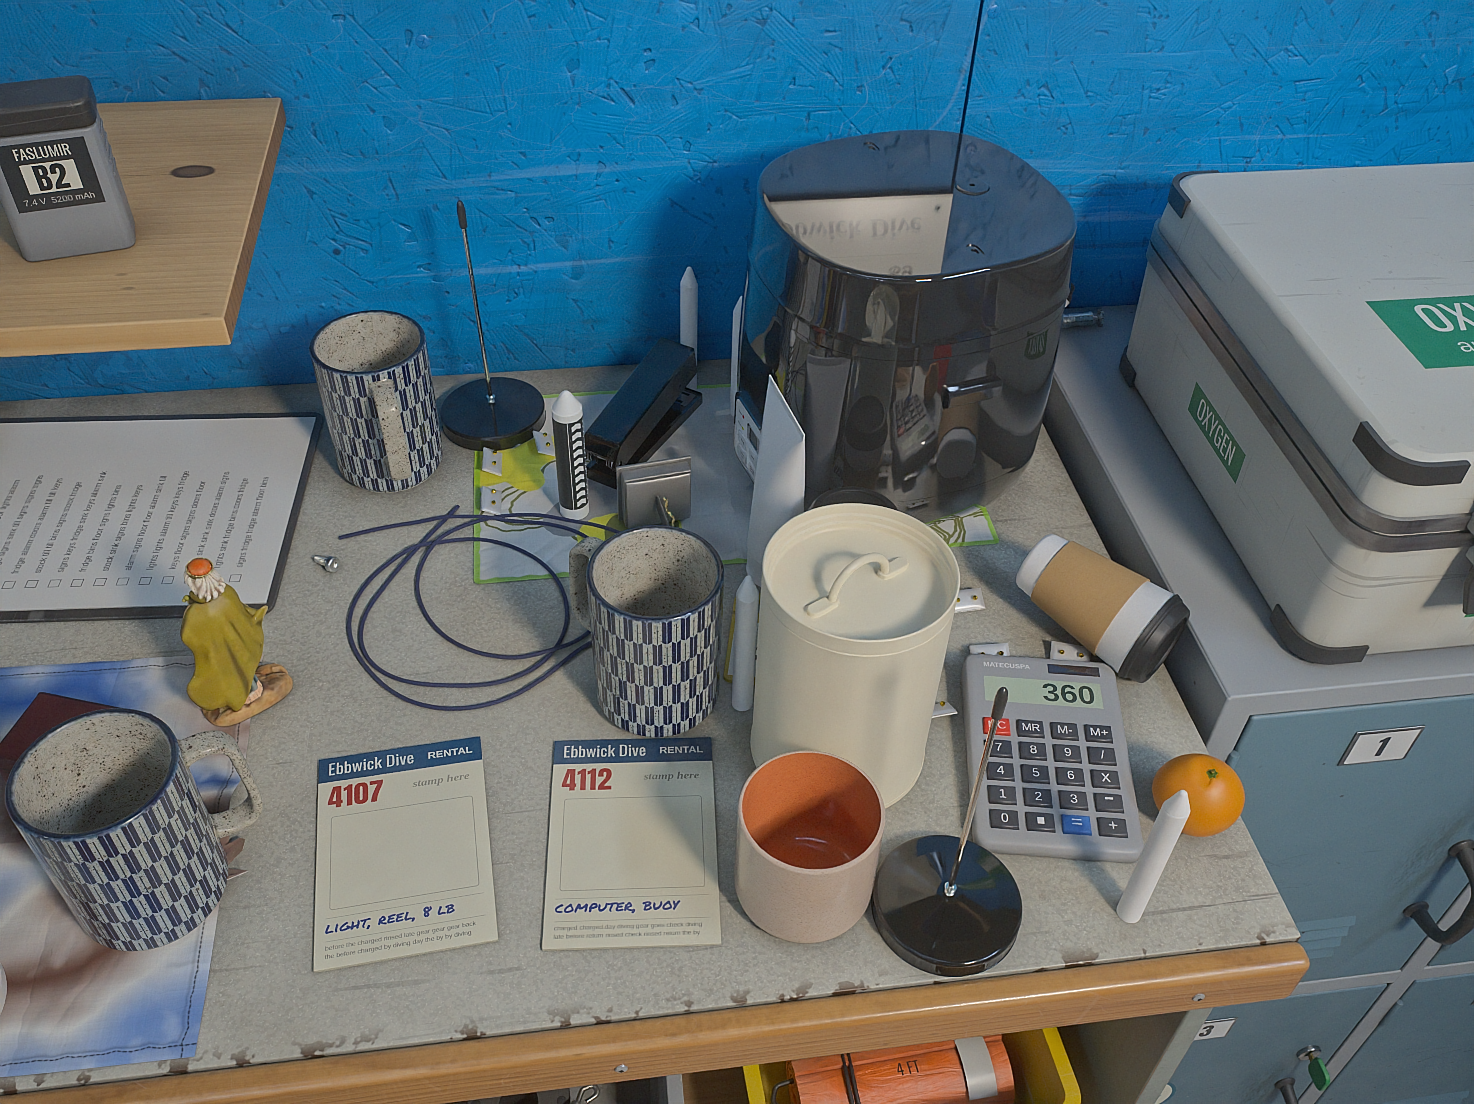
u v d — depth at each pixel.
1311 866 0.981
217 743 0.677
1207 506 0.945
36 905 0.721
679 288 1.071
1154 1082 0.909
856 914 0.709
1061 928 0.730
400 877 0.739
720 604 0.769
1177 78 1.002
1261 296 0.841
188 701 0.830
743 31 0.929
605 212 1.013
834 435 0.857
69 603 0.885
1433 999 1.191
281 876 0.740
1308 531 0.803
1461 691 0.844
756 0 0.915
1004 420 0.873
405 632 0.880
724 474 1.009
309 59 0.900
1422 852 0.990
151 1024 0.674
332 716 0.826
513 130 0.956
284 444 1.016
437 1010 0.684
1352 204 0.926
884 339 0.801
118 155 0.843
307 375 1.080
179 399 1.061
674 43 0.928
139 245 0.763
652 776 0.796
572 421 0.901
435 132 0.949
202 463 0.996
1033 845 0.756
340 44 0.896
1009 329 0.822
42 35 0.865
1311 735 0.855
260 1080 0.654
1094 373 1.063
